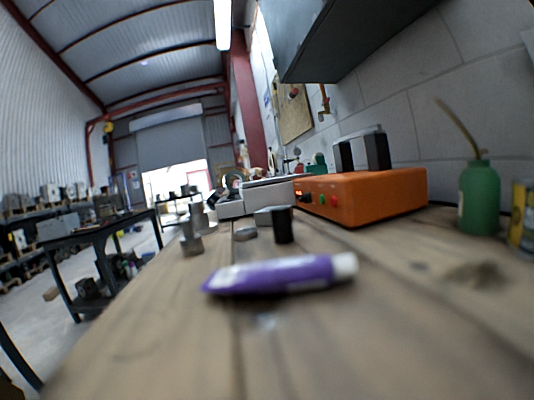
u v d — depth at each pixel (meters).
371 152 0.367
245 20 1.850
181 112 7.521
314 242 0.300
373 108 0.534
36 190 3.280
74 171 5.081
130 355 0.108
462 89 0.214
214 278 0.198
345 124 0.723
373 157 0.364
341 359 0.091
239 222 0.544
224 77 7.313
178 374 0.095
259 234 0.398
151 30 4.271
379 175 0.298
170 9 3.694
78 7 2.036
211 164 8.415
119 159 7.820
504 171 0.170
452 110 0.262
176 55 5.788
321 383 0.078
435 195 0.376
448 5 0.122
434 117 0.320
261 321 0.146
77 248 4.168
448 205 0.307
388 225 0.297
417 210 0.334
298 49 0.439
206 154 8.262
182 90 6.009
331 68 0.555
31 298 1.530
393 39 0.331
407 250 0.198
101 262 1.207
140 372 0.092
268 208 0.487
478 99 0.185
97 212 2.051
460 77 0.205
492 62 0.112
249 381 0.089
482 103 0.179
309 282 0.164
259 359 0.106
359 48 0.414
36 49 2.102
